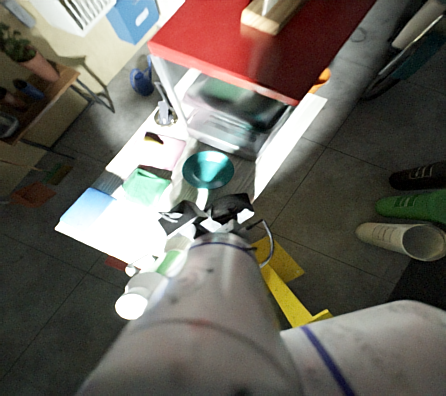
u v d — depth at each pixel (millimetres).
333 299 1294
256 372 58
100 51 1323
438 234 1008
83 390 62
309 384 107
